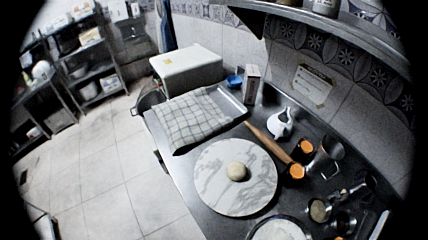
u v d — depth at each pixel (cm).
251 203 44.2
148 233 105.4
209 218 44.4
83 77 176.7
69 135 179.2
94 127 190.2
